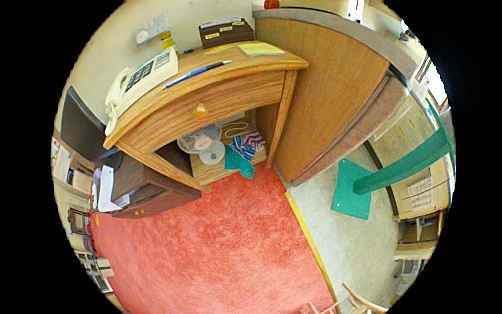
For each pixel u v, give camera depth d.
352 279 0.376
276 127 0.421
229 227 0.691
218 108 0.247
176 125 0.227
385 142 0.617
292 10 0.123
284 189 0.797
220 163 0.673
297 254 0.592
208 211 0.735
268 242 0.645
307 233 0.652
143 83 0.134
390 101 0.094
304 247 0.611
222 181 0.827
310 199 0.756
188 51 0.257
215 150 0.671
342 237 0.603
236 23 0.234
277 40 0.264
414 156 0.190
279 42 0.263
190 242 0.627
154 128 0.197
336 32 0.099
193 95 0.189
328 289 0.392
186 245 0.613
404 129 0.366
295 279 0.497
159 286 0.358
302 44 0.199
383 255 0.379
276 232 0.673
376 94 0.124
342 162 0.856
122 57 0.125
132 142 0.182
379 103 0.122
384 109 0.116
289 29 0.191
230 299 0.417
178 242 0.616
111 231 0.485
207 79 0.160
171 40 0.184
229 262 0.579
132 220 0.630
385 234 0.497
